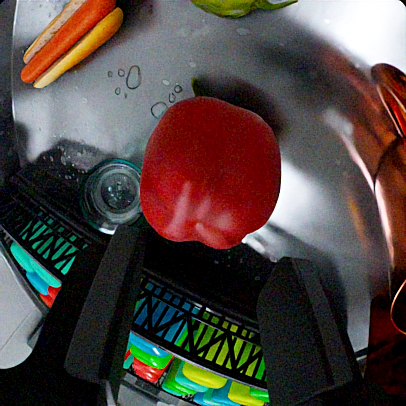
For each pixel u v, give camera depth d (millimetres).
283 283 58
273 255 217
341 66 110
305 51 115
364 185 145
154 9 129
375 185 141
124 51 157
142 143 203
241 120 120
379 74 56
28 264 289
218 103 122
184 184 108
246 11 104
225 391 324
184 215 121
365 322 219
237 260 239
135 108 185
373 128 121
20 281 446
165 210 123
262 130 122
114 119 199
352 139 132
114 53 161
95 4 100
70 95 202
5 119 249
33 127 256
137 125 194
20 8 153
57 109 220
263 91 141
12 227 236
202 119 114
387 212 108
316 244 190
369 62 100
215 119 116
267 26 114
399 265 79
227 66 139
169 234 133
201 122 113
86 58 171
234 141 113
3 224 225
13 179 273
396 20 74
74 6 114
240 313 221
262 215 117
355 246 174
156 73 160
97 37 122
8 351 482
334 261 192
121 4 132
